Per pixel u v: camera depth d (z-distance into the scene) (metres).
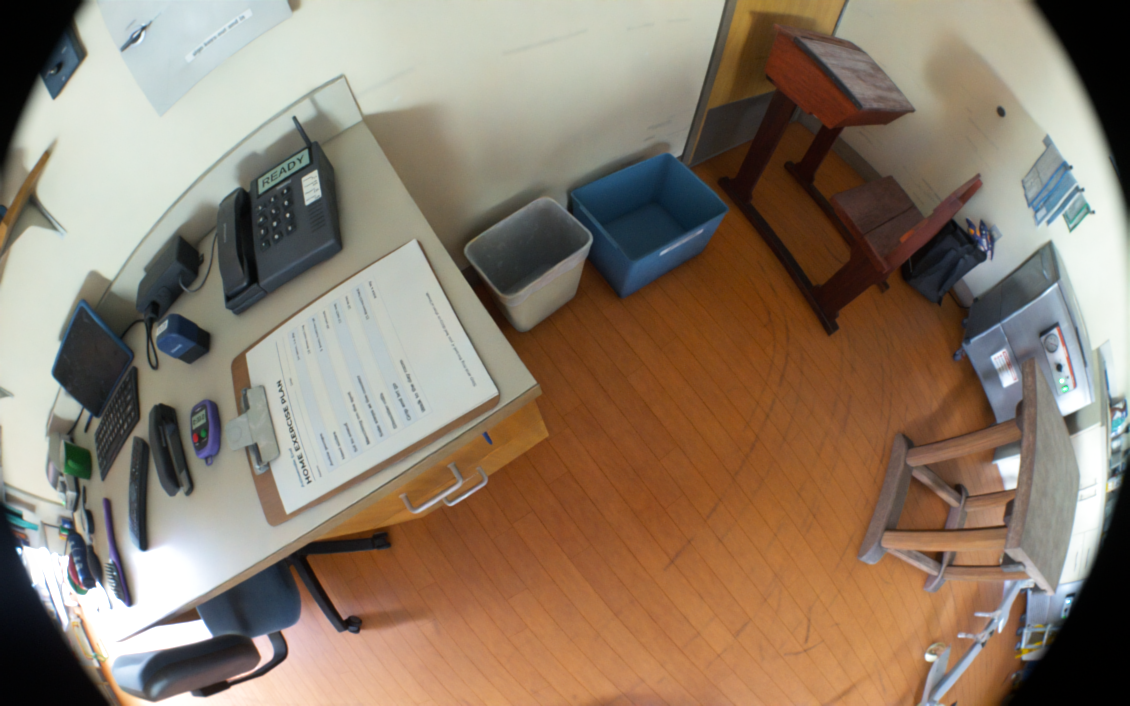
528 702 0.702
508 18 0.522
